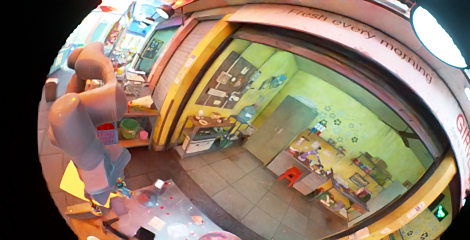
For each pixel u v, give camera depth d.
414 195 0.403
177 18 1.370
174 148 1.842
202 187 1.548
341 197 2.611
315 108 2.581
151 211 0.381
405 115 0.509
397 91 0.519
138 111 1.061
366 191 2.161
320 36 0.547
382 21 0.241
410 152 1.765
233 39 1.109
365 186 2.330
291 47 0.799
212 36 0.949
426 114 0.406
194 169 1.766
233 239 0.442
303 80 2.855
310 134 2.914
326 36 0.535
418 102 0.436
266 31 0.865
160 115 1.293
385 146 2.129
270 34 0.855
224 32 0.954
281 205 1.988
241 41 1.202
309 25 0.559
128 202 0.330
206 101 1.666
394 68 0.391
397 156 1.963
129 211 0.293
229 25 0.900
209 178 1.779
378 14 0.202
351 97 2.425
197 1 0.706
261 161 3.148
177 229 0.366
